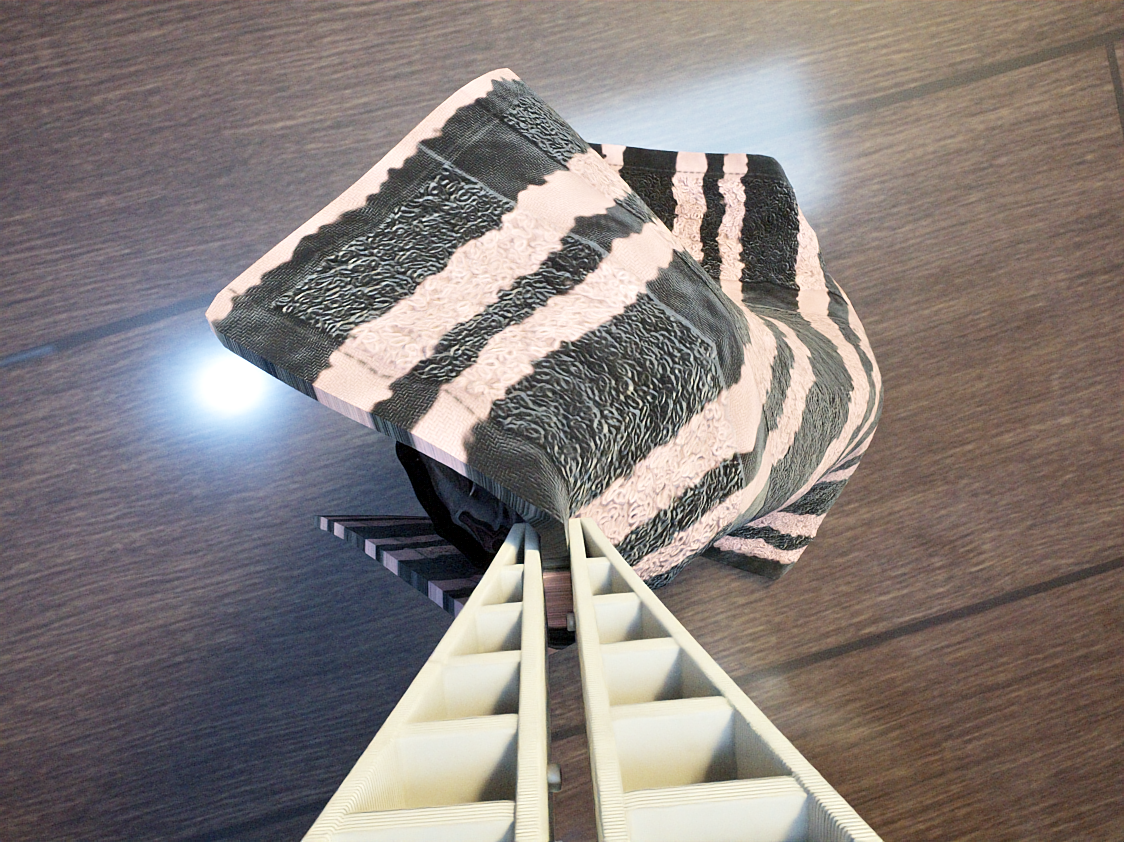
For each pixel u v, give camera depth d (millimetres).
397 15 343
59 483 361
